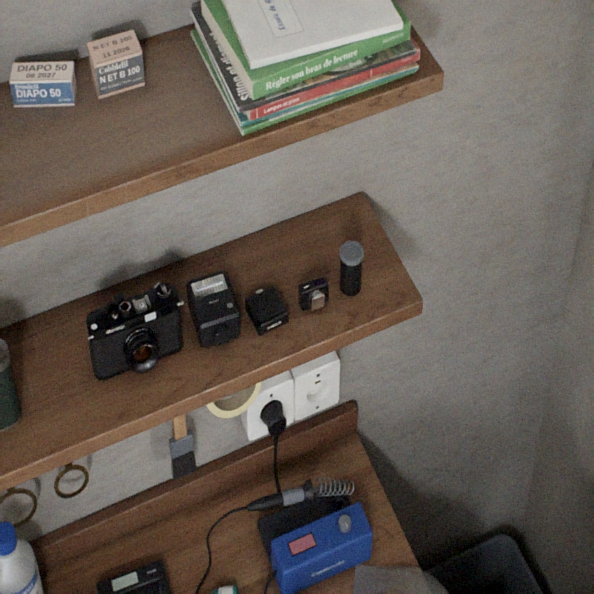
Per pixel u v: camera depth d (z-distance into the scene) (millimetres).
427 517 2221
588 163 1842
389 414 1975
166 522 1813
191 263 1550
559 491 2214
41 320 1486
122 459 1727
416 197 1702
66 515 1740
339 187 1618
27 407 1399
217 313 1444
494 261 1872
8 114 1250
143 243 1511
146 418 1394
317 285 1486
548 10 1612
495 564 2352
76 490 1719
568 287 2007
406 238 1743
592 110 1775
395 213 1701
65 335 1470
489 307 1936
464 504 2257
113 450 1707
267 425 1746
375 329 1499
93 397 1409
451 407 2049
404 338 1877
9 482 1348
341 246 1493
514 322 1993
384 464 2053
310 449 1889
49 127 1237
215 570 1761
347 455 1894
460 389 2031
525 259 1907
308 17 1262
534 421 2204
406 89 1289
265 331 1471
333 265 1549
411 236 1745
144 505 1775
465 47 1579
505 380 2080
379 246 1572
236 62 1238
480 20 1564
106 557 1773
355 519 1742
